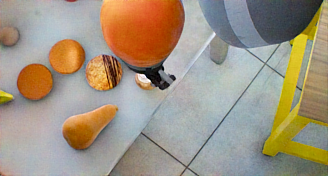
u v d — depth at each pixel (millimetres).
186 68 1480
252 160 2152
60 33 1493
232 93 2199
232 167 2147
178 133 2169
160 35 1056
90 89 1467
